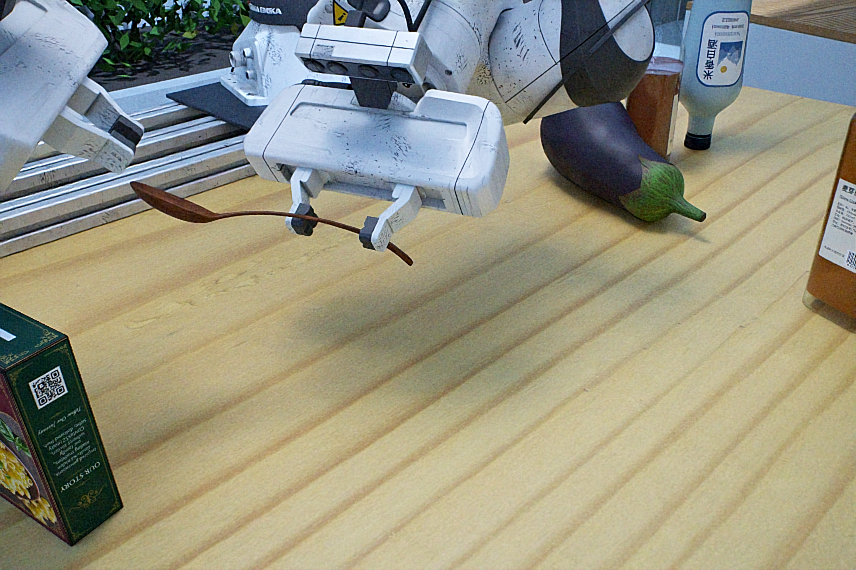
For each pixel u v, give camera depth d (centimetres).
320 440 50.6
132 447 50.4
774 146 97.6
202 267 72.3
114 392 55.7
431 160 50.3
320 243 76.2
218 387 55.9
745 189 85.7
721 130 103.4
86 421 41.6
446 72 54.8
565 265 71.1
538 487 46.5
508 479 47.1
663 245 74.2
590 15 54.7
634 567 41.2
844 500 45.0
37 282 70.4
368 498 46.0
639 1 57.5
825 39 176.6
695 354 58.2
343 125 54.0
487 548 42.5
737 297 65.4
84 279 70.7
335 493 46.4
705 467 47.7
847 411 52.0
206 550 42.8
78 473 42.1
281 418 52.7
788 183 86.9
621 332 61.1
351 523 44.3
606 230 77.3
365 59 48.1
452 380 56.0
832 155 94.3
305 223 51.9
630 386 55.0
